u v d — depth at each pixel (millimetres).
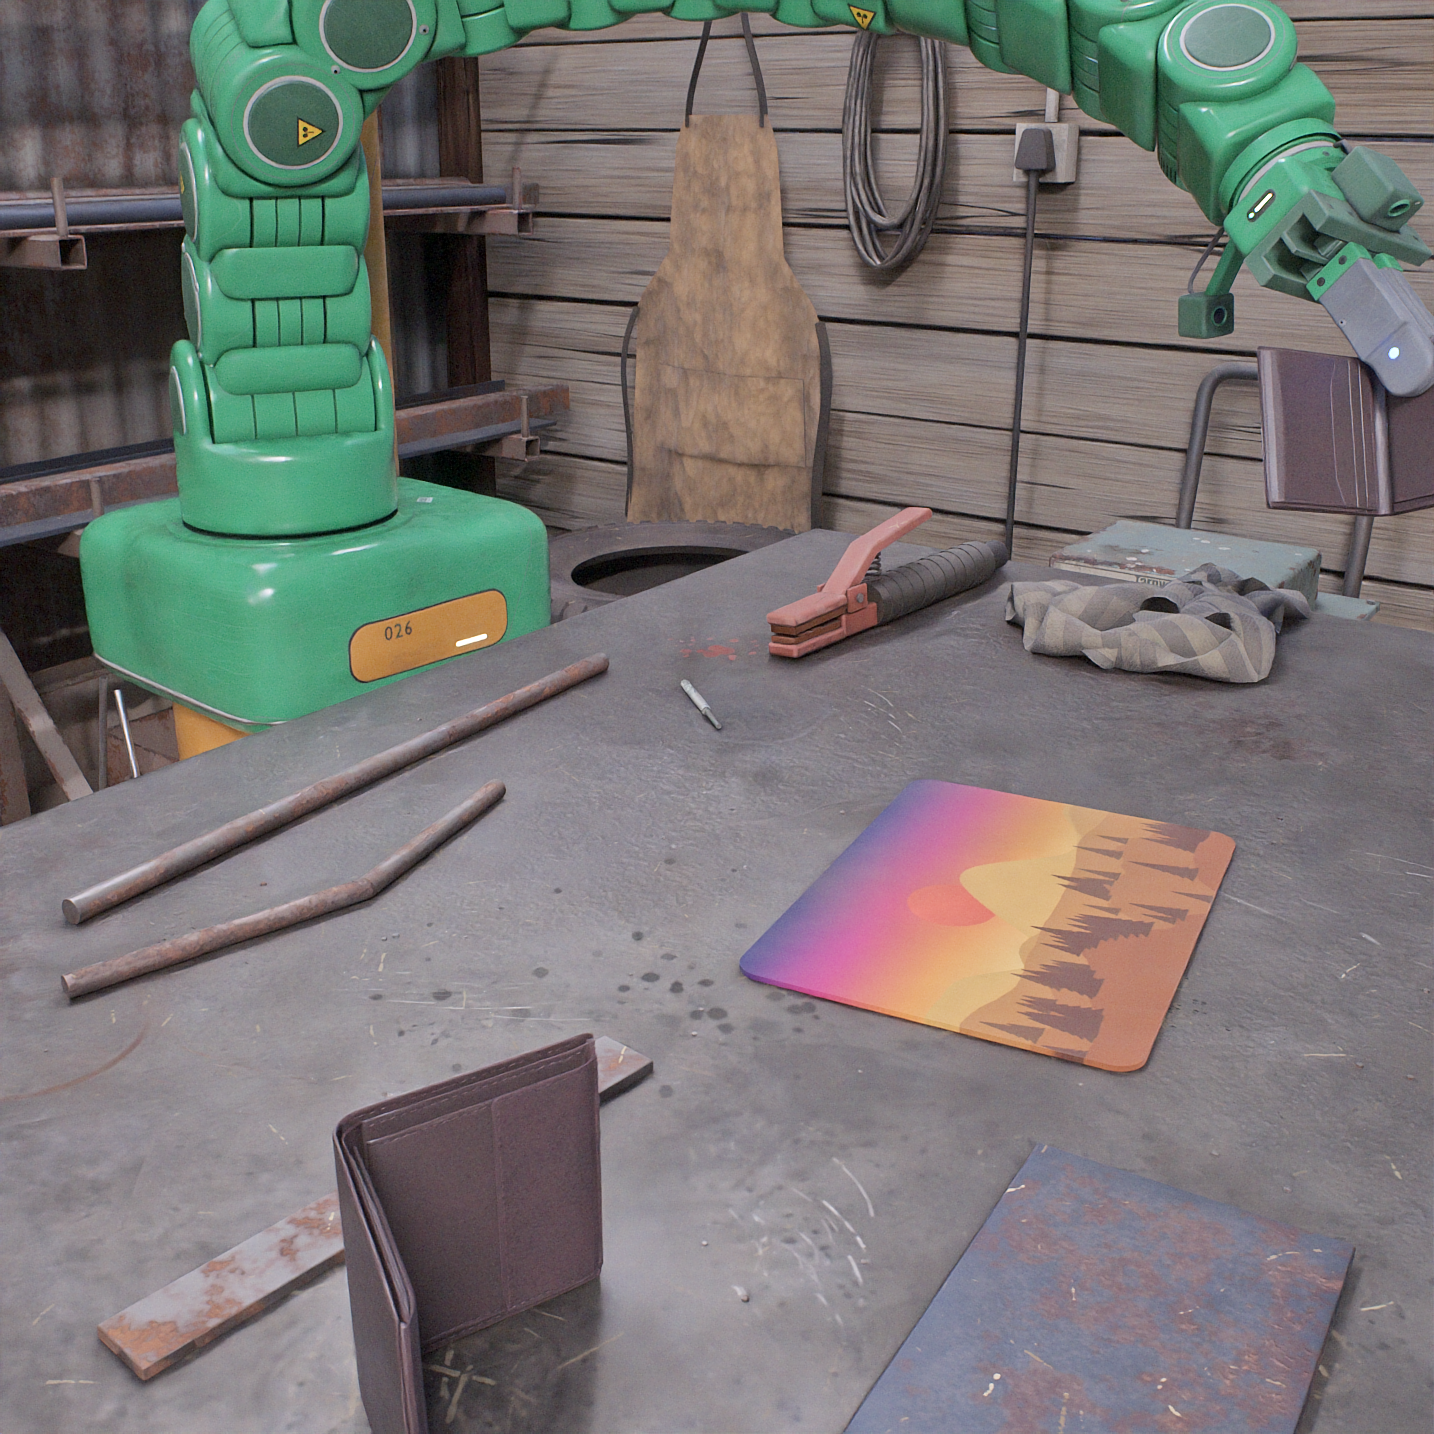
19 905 660
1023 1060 554
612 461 3133
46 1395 401
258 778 794
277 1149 502
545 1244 425
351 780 772
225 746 836
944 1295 432
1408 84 2046
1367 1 2045
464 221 2605
